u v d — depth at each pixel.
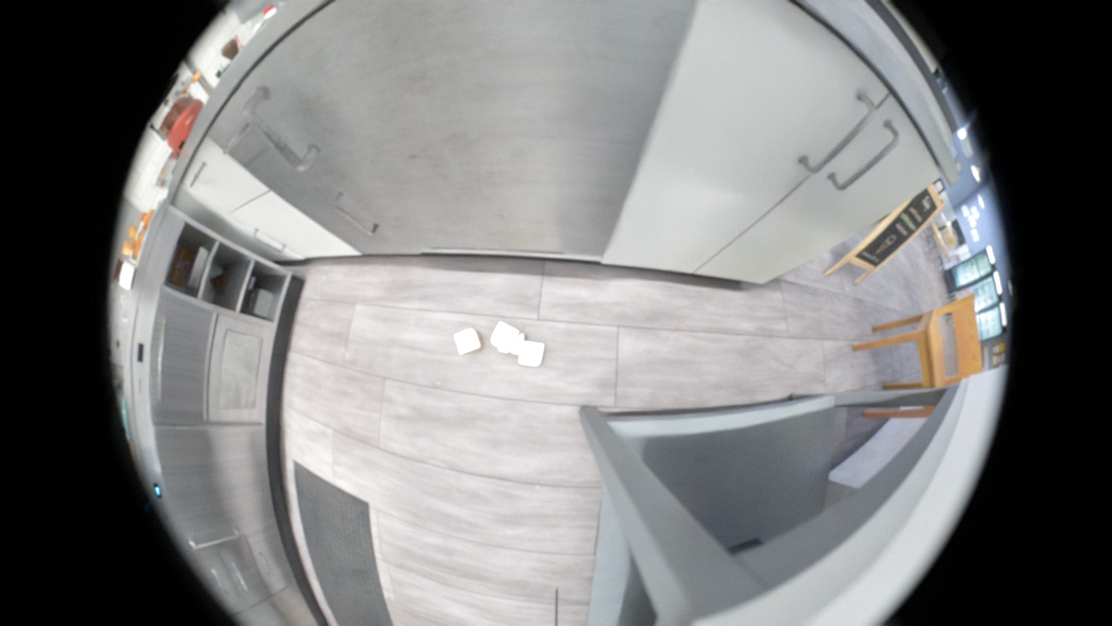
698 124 0.254
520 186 0.403
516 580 0.557
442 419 0.730
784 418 0.501
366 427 0.708
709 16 0.109
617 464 0.265
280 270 0.696
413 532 0.599
